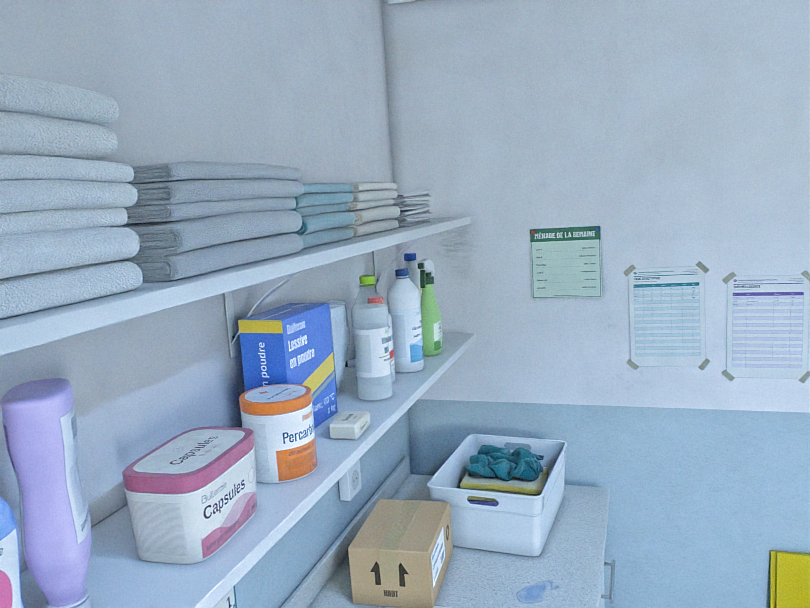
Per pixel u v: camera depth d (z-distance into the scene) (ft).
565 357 7.273
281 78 5.163
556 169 6.988
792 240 6.462
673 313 6.874
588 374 7.230
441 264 7.507
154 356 3.781
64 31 3.205
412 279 6.722
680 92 6.538
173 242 2.643
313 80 5.675
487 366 7.542
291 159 5.301
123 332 3.555
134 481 2.886
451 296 7.533
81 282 2.210
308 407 3.764
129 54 3.615
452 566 5.832
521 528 5.866
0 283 1.968
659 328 6.940
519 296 7.311
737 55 6.348
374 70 7.002
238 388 4.571
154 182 2.919
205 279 2.703
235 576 2.877
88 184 2.222
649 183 6.750
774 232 6.496
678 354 6.925
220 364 4.376
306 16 5.565
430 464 7.934
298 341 4.333
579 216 6.996
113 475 3.478
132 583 2.803
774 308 6.596
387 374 5.053
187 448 3.171
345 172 6.282
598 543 6.058
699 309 6.800
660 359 6.985
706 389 6.906
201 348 4.188
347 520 6.251
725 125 6.471
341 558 5.981
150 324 3.752
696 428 6.996
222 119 4.422
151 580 2.817
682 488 7.135
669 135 6.627
